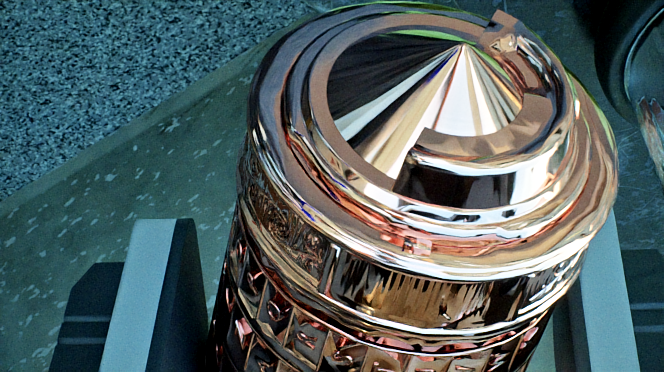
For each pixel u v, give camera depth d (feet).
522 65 0.564
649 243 1.842
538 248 0.533
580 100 0.585
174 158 5.907
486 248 0.529
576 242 0.540
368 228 0.526
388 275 0.527
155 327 0.593
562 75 0.556
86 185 6.116
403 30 0.569
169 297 0.607
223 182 5.714
